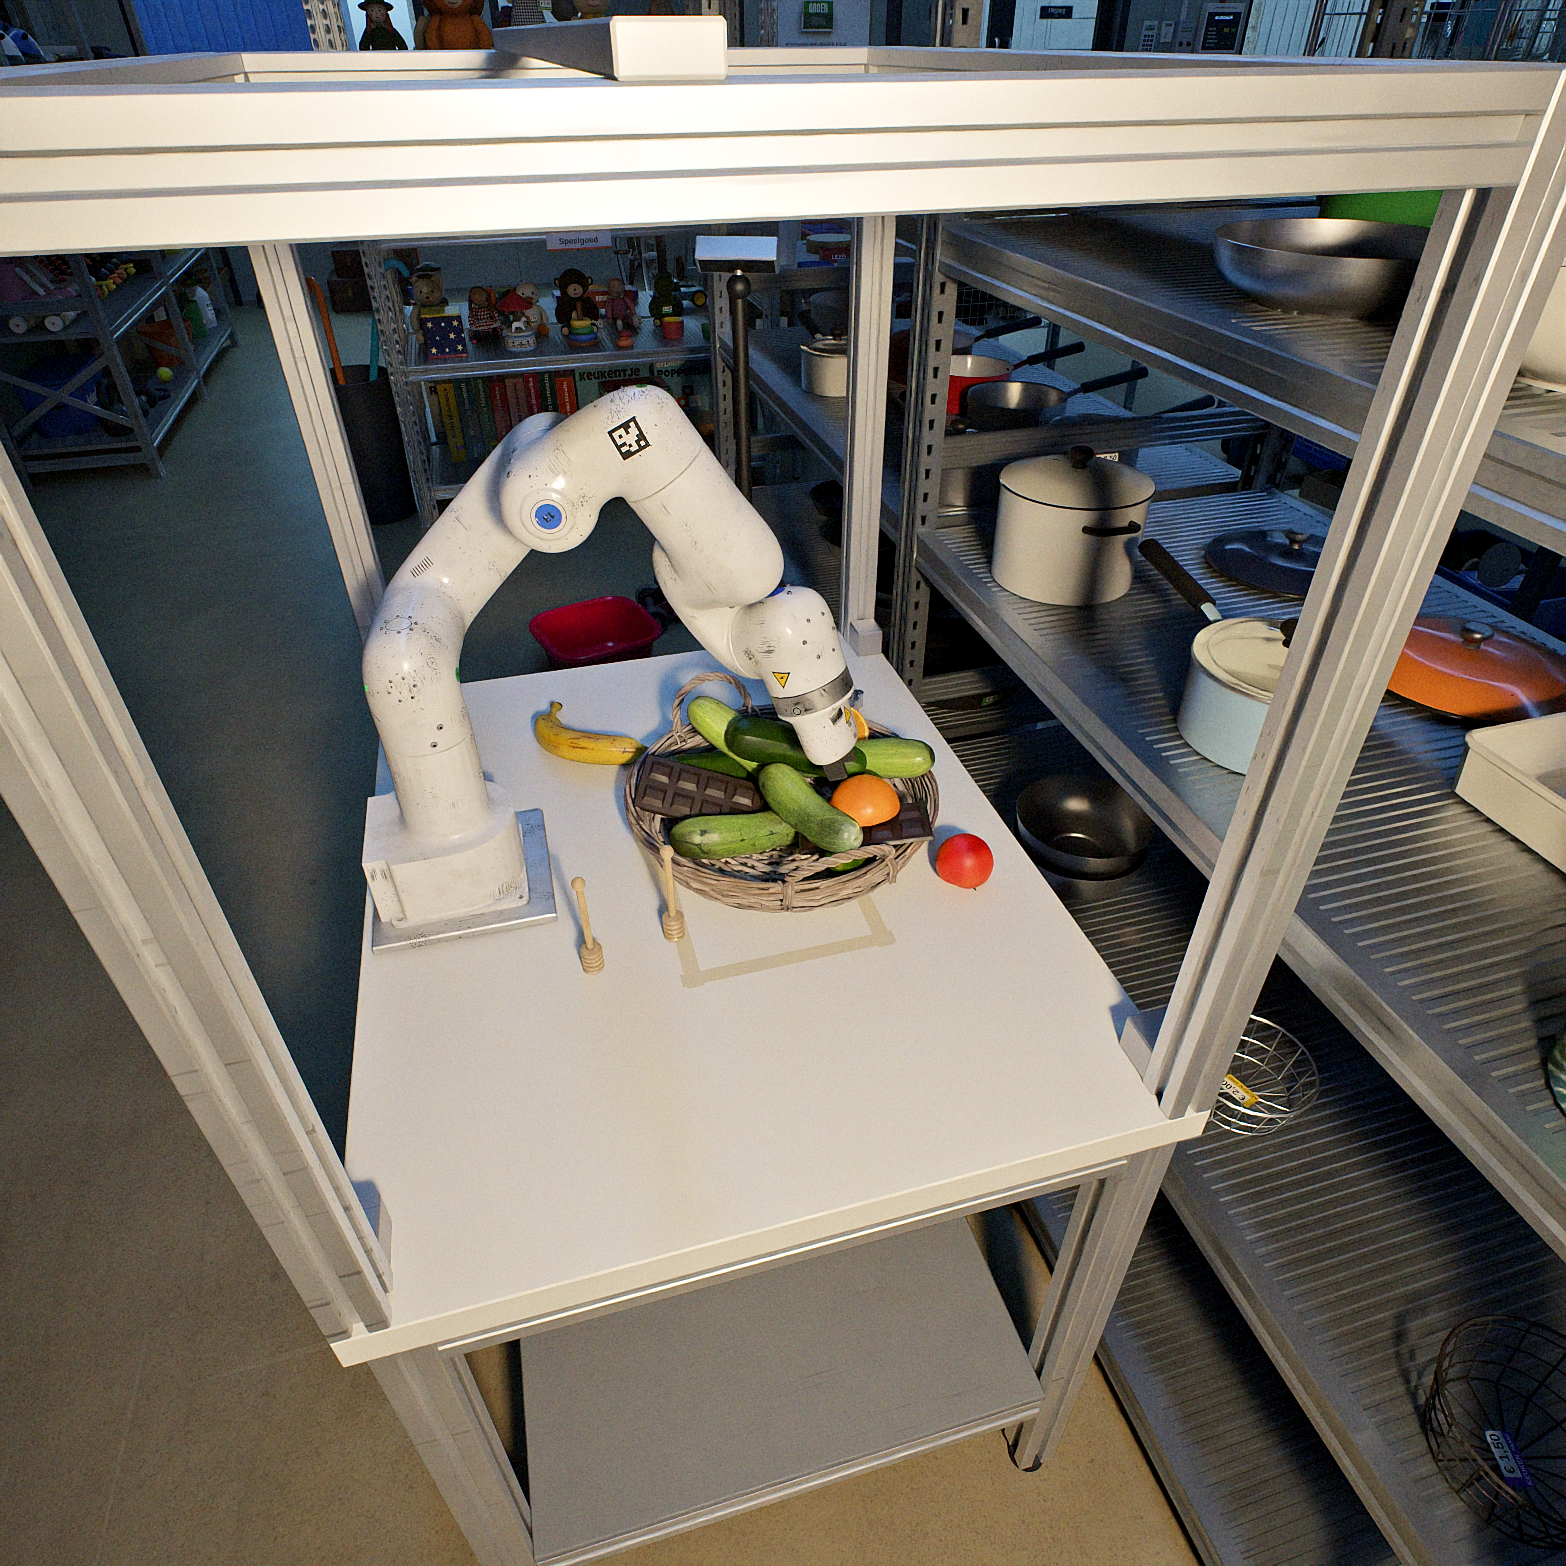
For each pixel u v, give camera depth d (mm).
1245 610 1217
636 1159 772
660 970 928
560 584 3284
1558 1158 624
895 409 1870
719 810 1058
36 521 370
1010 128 355
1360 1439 838
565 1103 813
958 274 1155
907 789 1128
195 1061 493
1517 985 737
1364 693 566
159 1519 1219
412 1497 1236
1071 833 1404
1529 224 422
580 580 3307
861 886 987
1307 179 385
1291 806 606
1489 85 383
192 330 5339
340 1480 1251
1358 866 842
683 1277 762
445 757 896
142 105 283
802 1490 1079
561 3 3413
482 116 305
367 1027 876
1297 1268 954
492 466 880
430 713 864
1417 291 464
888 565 2108
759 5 3052
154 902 434
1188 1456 1164
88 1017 1843
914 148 351
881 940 957
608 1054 852
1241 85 359
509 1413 1311
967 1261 1231
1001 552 1249
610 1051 854
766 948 949
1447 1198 1010
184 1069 493
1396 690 1044
